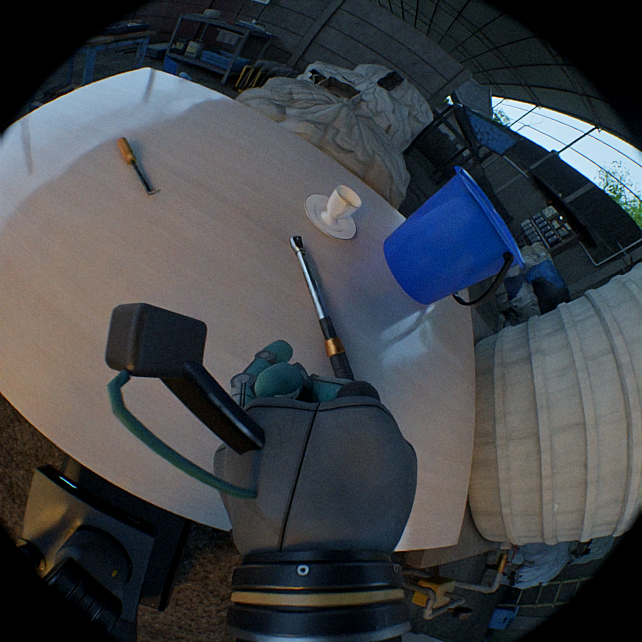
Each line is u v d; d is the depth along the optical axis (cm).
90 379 19.8
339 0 110.2
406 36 139.7
